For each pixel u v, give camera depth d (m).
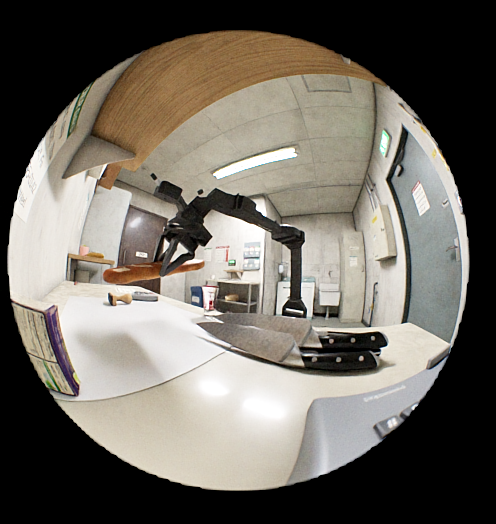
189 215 0.271
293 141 1.219
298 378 0.106
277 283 3.044
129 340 0.144
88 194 0.583
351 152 1.062
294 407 0.065
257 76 0.095
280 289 2.893
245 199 0.322
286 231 0.437
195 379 0.105
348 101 0.388
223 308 2.658
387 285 1.104
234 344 0.180
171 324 0.250
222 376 0.116
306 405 0.064
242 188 2.408
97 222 0.996
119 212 1.231
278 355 0.147
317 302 2.818
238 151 1.509
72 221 0.359
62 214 0.191
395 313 0.806
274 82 0.479
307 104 0.650
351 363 0.093
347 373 0.090
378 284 1.387
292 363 0.128
